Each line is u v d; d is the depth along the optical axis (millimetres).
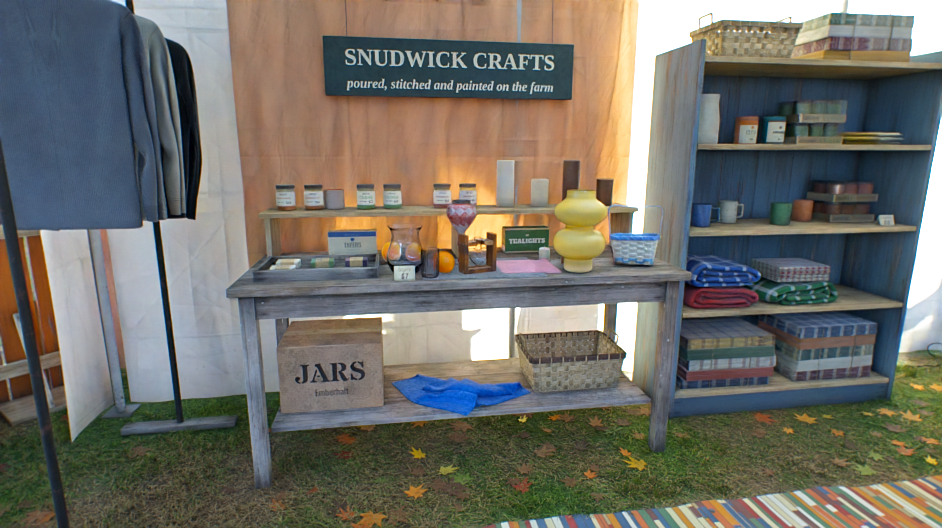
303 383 1959
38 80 1464
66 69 1463
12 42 1440
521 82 2353
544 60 2350
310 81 2249
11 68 1451
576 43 2403
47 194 1522
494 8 2309
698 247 2621
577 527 1686
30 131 1486
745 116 2518
